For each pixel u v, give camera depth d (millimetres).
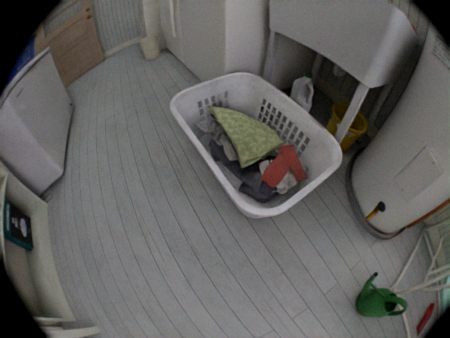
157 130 972
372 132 978
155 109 1061
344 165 892
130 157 882
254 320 543
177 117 634
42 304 254
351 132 754
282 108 748
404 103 403
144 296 563
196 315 546
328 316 527
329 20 350
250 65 841
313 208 776
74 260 577
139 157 883
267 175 655
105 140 943
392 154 501
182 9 772
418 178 377
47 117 625
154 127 983
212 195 797
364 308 464
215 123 810
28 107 374
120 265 617
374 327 433
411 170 401
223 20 561
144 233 700
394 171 498
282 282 624
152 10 1087
